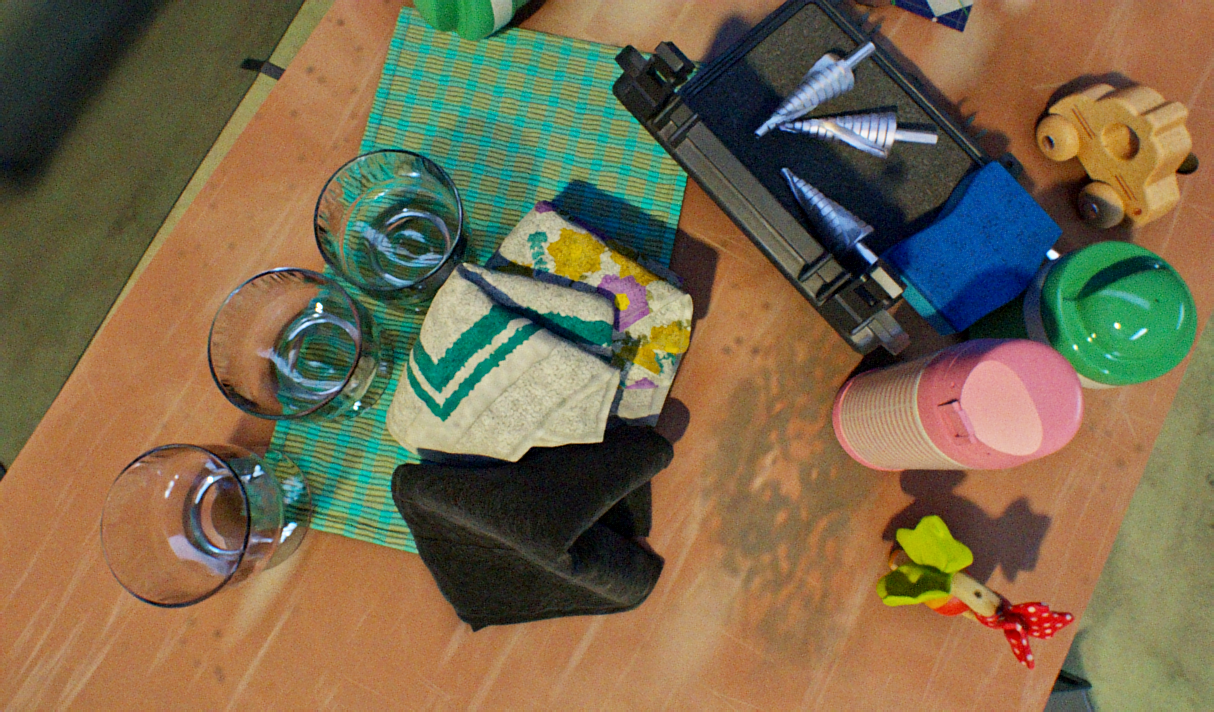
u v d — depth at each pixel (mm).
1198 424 1348
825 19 527
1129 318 405
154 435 555
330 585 529
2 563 538
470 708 509
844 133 494
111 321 574
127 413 559
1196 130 579
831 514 528
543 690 510
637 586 505
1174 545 1306
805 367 550
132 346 570
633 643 514
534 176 584
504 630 519
